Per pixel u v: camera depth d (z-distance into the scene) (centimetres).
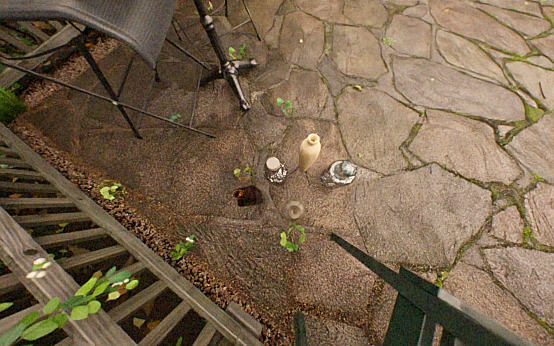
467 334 14.6
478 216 61.1
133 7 33.6
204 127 76.2
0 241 32.5
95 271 56.1
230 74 71.7
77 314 26.9
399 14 103.9
